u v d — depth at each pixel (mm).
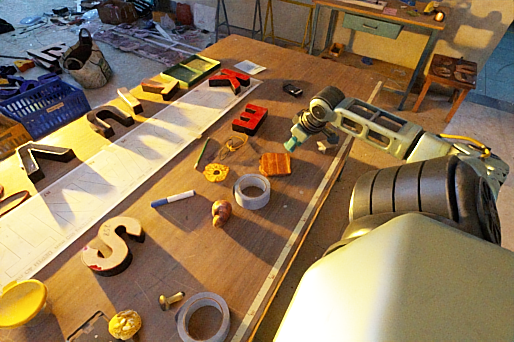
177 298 652
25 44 3304
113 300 656
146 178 911
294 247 771
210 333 618
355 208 250
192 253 745
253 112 1162
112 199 847
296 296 152
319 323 128
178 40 3585
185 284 689
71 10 4043
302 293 149
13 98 2221
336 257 154
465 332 109
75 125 1086
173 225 801
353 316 120
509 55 3772
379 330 110
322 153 1042
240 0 3432
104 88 2730
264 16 3409
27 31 3553
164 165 962
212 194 885
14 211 803
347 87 1386
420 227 141
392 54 2973
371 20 2347
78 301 651
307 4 2870
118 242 714
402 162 2202
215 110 1189
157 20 3962
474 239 139
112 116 1110
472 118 2678
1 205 821
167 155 988
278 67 1497
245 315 647
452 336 108
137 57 3209
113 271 680
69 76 2853
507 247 1722
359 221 219
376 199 238
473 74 2414
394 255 133
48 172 916
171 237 775
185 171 947
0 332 602
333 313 128
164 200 840
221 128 1116
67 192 857
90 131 1066
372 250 142
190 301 620
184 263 725
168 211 833
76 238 754
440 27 2125
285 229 809
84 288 672
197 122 1126
